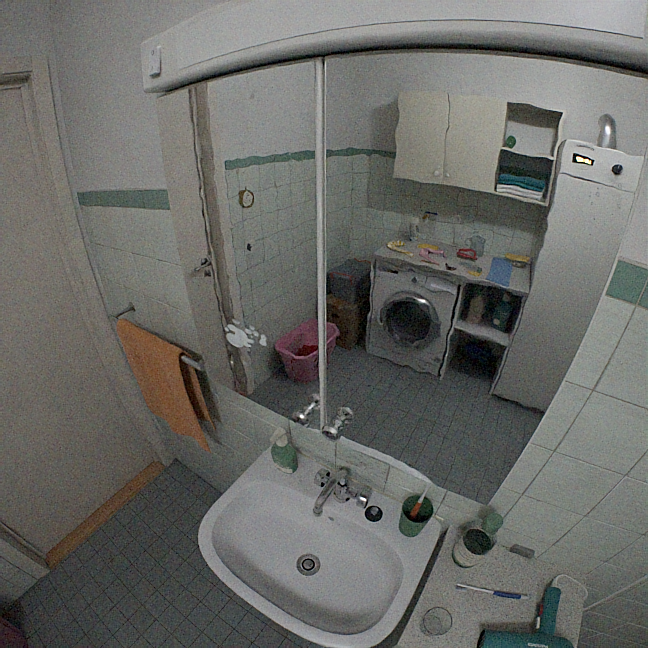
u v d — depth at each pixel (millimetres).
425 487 751
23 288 983
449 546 726
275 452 878
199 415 1090
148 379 1083
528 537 653
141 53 343
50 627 949
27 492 1132
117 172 800
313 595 732
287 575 777
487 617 566
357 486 877
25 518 1126
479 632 540
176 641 1034
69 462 1326
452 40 202
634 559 507
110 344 1316
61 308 1150
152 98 597
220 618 1150
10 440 1040
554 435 501
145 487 1691
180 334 1011
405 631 561
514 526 659
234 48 283
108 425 1502
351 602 714
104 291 1232
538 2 147
